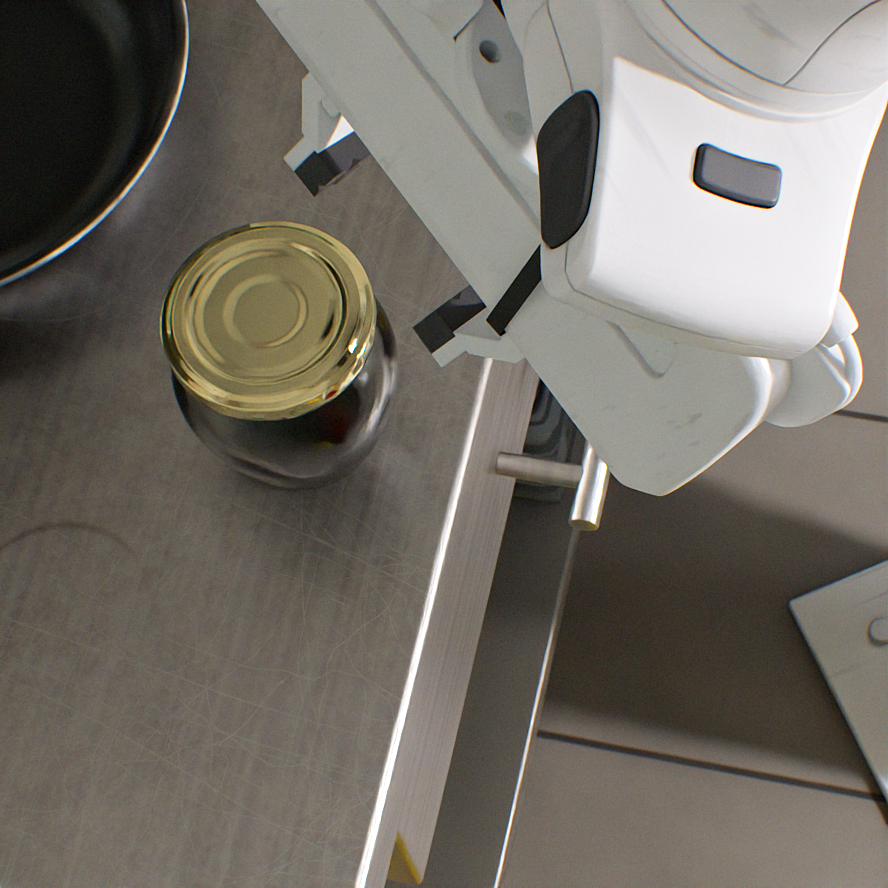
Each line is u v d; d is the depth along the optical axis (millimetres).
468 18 506
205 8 805
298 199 767
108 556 716
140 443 732
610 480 1630
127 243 766
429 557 705
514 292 544
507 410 830
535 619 1379
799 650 1561
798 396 520
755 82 434
